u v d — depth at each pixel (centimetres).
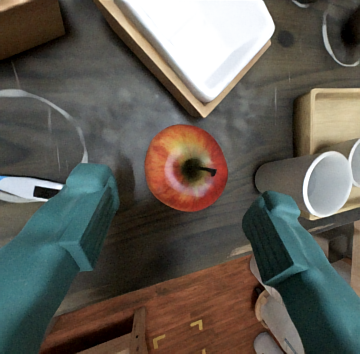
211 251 16.3
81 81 11.4
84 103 11.6
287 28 15.4
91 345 104.6
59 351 99.4
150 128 13.1
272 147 16.7
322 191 13.1
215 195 8.6
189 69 8.6
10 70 10.3
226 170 9.0
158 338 117.8
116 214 13.2
